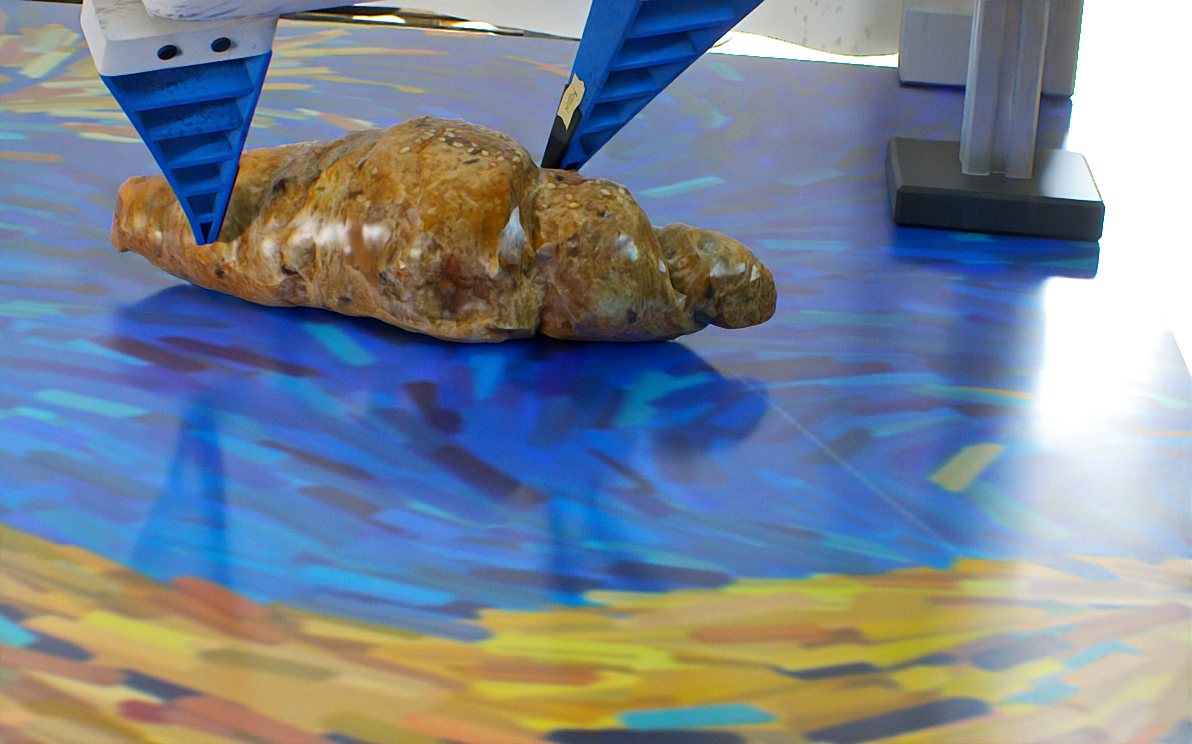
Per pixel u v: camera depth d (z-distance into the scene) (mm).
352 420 701
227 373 726
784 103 1023
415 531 640
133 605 593
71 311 763
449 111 981
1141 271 861
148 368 726
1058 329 804
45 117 941
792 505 669
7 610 587
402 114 974
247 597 601
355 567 619
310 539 632
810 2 1100
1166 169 4095
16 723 541
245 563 617
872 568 637
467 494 662
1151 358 786
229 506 646
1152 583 639
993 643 604
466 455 685
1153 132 4291
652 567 630
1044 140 999
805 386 746
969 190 884
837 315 802
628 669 581
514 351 756
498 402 720
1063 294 835
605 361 754
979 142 899
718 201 901
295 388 720
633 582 622
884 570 637
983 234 886
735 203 900
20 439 675
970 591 629
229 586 606
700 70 1060
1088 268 860
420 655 581
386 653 580
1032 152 899
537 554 632
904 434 718
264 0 667
